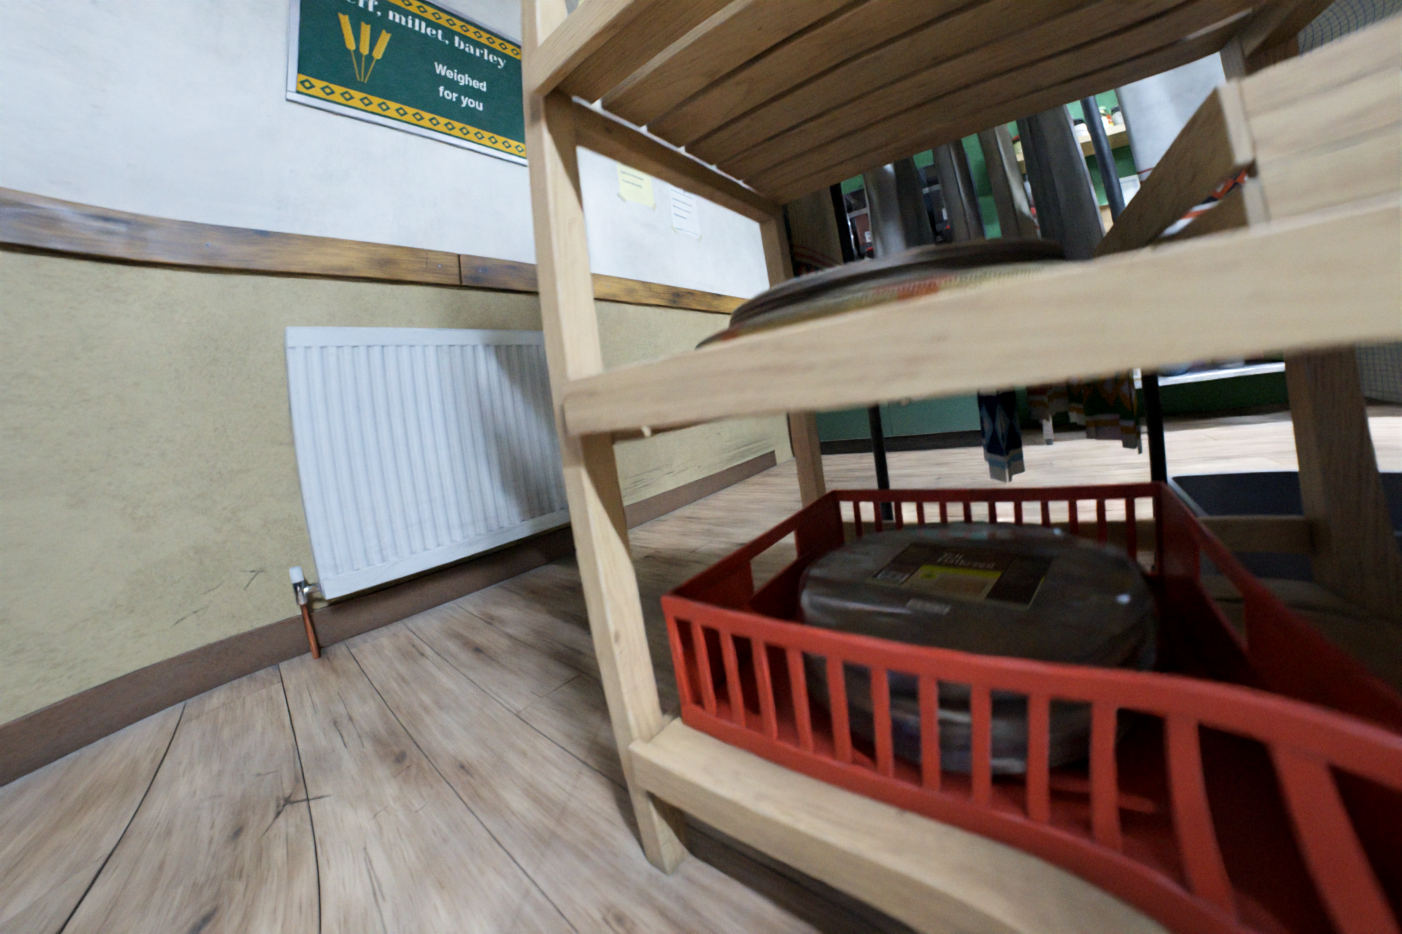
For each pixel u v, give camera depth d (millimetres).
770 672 404
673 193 2097
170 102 707
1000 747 239
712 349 242
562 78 326
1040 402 587
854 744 293
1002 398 622
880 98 432
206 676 649
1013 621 287
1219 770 203
